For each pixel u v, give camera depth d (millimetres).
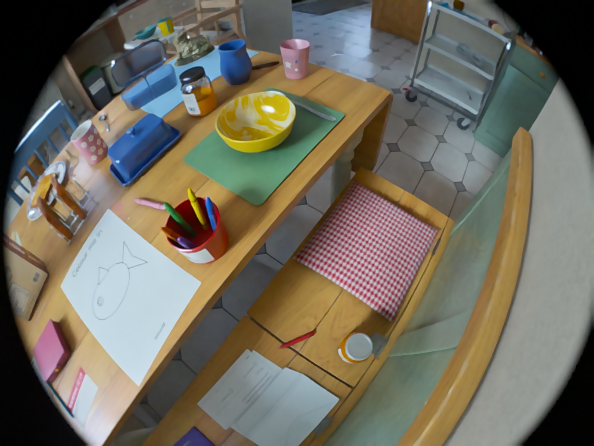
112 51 1846
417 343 445
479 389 207
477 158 1481
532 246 259
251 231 430
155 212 452
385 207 738
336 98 578
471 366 216
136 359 335
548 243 219
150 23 1646
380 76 1872
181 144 527
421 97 1754
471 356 221
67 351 315
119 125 590
